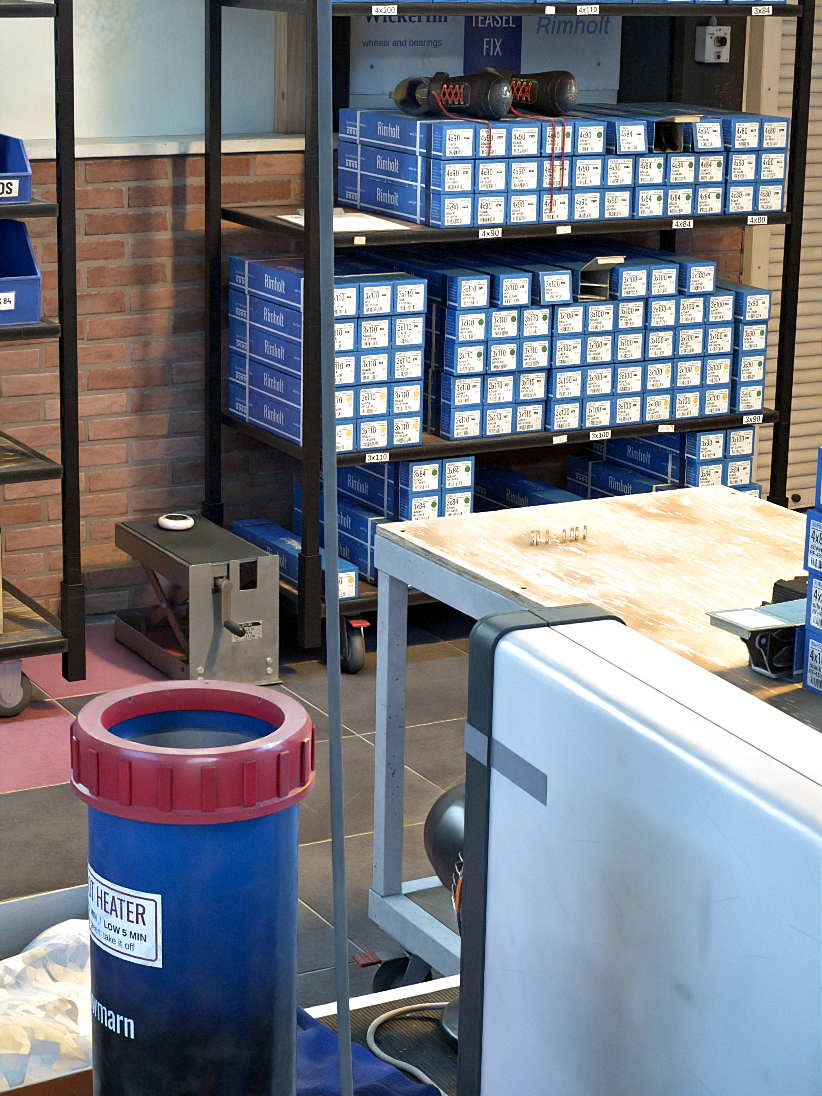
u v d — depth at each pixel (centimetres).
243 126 586.5
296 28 579.5
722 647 301.7
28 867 428.7
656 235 637.2
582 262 559.0
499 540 351.4
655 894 147.2
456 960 351.2
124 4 563.8
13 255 494.0
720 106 654.4
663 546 350.0
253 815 117.3
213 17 542.2
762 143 563.0
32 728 501.8
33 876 424.8
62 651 503.0
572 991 158.9
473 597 334.9
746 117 563.5
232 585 520.7
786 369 581.1
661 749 145.2
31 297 484.4
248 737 126.0
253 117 587.3
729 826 138.4
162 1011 120.1
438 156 523.2
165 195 564.7
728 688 153.8
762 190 566.4
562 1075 161.4
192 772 115.9
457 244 585.3
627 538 354.1
